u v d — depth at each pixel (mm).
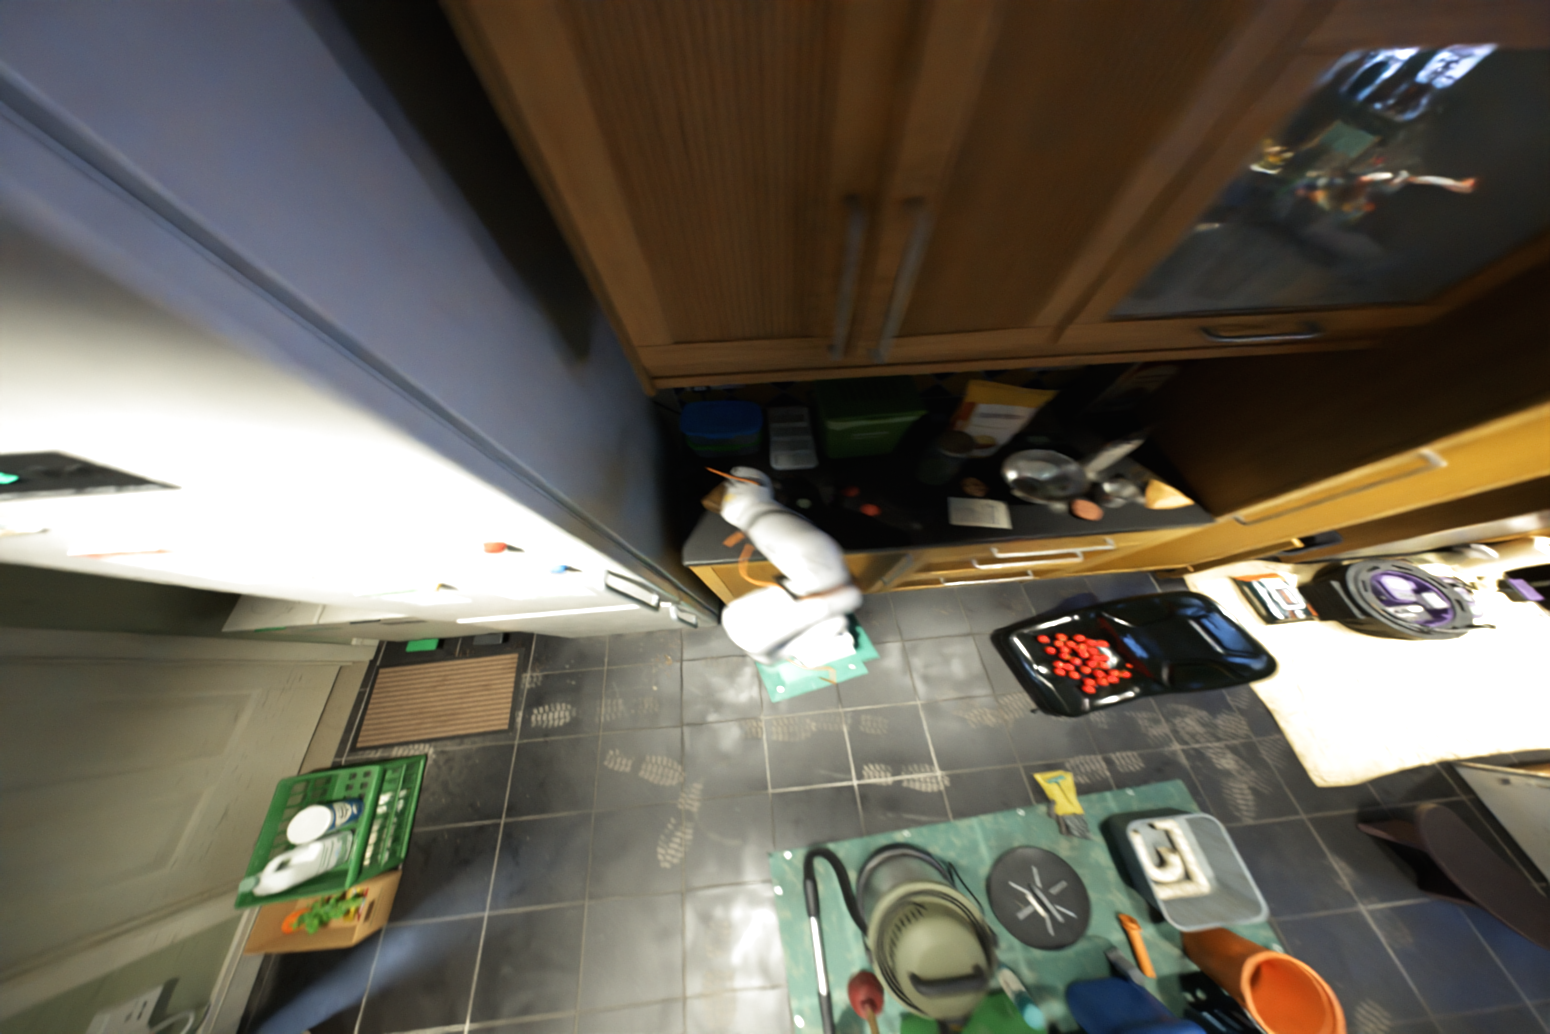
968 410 926
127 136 180
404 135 340
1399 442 696
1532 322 565
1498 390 597
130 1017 960
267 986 1185
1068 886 1288
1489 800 1418
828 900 1289
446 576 657
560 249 619
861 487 1037
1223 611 1292
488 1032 1143
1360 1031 1155
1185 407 1033
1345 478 787
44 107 161
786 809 1409
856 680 1625
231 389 244
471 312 395
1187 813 1340
